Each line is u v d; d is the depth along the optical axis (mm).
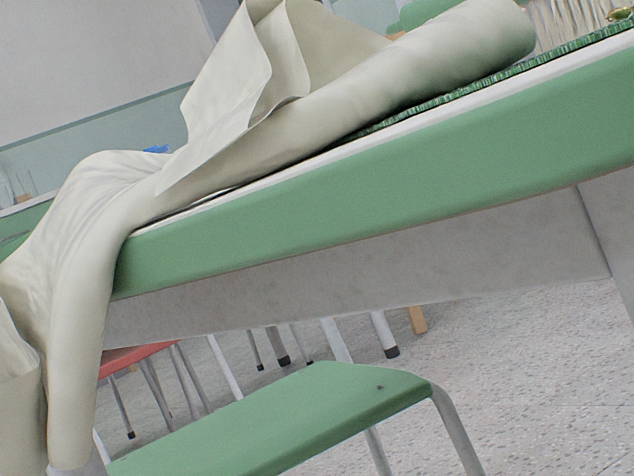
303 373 1434
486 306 3355
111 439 3714
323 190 306
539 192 245
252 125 421
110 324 670
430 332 3312
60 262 458
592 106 229
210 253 376
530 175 241
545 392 2284
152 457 1321
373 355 3318
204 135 439
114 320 662
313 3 520
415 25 996
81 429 452
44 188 5507
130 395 4475
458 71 461
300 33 526
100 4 5792
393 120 442
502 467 1959
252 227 346
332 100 443
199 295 553
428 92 463
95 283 432
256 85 463
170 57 5949
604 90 227
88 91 5692
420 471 2113
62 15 5680
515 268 355
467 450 1206
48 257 505
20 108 5504
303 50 532
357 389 1231
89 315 437
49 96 5586
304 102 444
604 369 2279
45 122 5556
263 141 439
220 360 2814
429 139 261
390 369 1252
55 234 502
